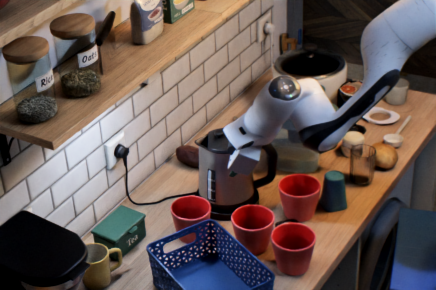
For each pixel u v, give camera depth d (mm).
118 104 2187
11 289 1732
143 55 1921
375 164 2245
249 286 1927
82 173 2136
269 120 1808
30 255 1660
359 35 4892
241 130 1868
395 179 2215
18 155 1916
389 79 1699
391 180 2203
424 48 4625
